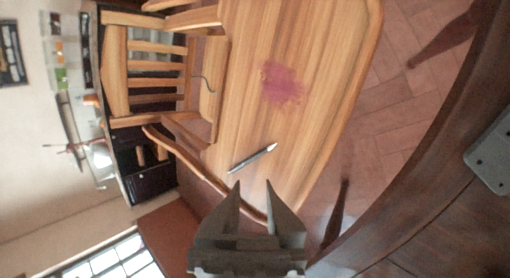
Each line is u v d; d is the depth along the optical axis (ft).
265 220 0.922
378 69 1.984
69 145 3.784
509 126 0.187
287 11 0.535
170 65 1.579
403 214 0.492
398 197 0.498
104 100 3.787
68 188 4.912
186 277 5.168
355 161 2.619
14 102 2.465
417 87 1.679
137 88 4.467
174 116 1.919
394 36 1.669
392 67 1.838
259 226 4.910
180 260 5.706
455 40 0.607
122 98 1.338
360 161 2.557
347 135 2.610
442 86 1.432
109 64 1.097
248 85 0.771
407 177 0.466
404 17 1.476
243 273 0.269
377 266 0.596
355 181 2.695
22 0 1.570
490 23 0.169
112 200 6.988
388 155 2.209
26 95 2.707
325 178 3.096
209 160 1.180
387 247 0.553
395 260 0.531
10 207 2.930
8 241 2.876
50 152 3.923
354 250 0.671
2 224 2.678
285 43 0.588
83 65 3.450
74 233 4.761
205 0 3.785
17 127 2.741
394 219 0.520
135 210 7.037
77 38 3.269
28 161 3.300
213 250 0.277
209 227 0.338
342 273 0.743
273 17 0.580
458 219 0.341
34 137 3.300
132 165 6.198
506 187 0.205
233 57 0.780
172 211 7.748
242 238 0.307
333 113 0.554
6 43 1.721
